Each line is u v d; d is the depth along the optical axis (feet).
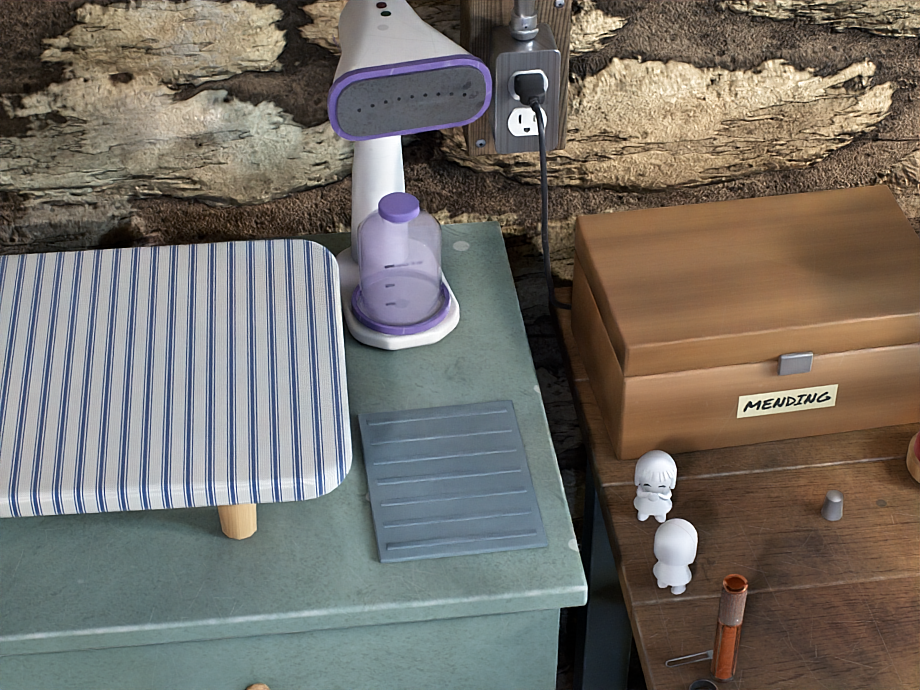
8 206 5.966
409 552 4.827
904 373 5.511
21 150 5.762
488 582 4.765
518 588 4.749
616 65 5.908
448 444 5.134
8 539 4.876
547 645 4.945
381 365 5.404
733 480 5.469
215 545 4.863
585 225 5.690
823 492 5.428
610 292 5.444
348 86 4.820
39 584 4.756
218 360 4.913
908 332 5.410
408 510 4.942
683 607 5.094
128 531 4.901
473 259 5.780
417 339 5.433
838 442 5.589
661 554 5.022
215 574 4.786
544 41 5.418
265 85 5.808
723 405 5.462
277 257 5.247
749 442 5.575
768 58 5.944
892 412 5.604
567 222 6.258
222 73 5.717
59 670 4.785
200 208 6.055
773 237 5.644
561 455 6.951
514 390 5.321
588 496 6.519
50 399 4.797
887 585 5.148
